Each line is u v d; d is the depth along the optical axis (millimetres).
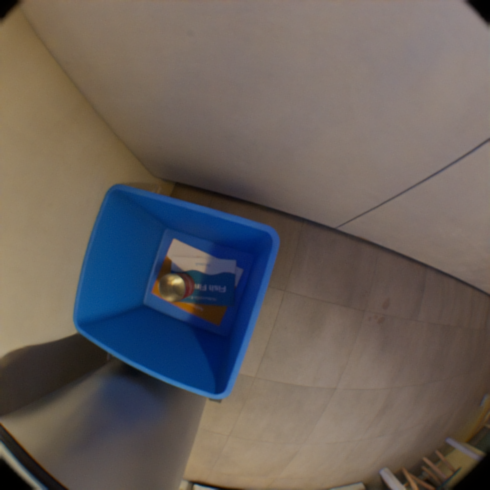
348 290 593
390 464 387
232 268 593
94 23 71
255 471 453
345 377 539
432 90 75
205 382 303
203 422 512
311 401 526
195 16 85
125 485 64
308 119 178
